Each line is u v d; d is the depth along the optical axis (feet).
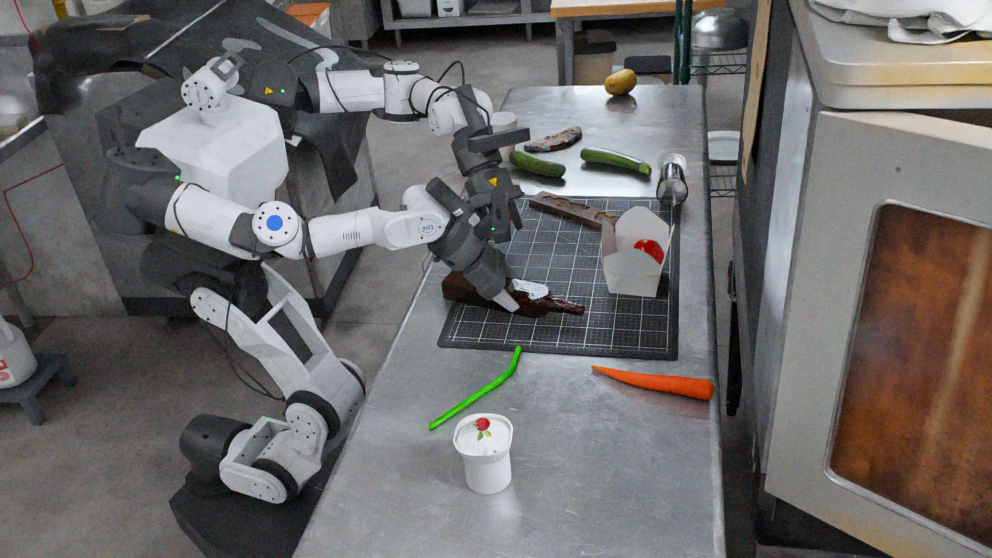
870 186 3.137
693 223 6.071
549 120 7.853
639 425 4.416
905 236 3.167
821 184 3.273
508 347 5.049
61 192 9.999
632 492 4.044
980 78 2.917
